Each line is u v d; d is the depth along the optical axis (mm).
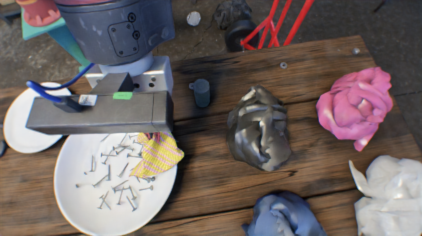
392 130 376
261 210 277
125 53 169
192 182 357
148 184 350
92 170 350
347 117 321
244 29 1193
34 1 690
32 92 425
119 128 153
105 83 173
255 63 442
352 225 323
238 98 413
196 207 342
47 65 1439
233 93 417
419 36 1414
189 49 1438
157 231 331
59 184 321
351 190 344
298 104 403
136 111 148
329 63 435
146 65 202
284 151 309
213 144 380
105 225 308
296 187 347
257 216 277
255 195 345
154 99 152
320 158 363
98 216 320
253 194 346
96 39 155
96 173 359
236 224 331
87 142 367
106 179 355
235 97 414
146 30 174
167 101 151
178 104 413
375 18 1483
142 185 350
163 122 145
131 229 292
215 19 1443
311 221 276
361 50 444
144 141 320
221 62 446
